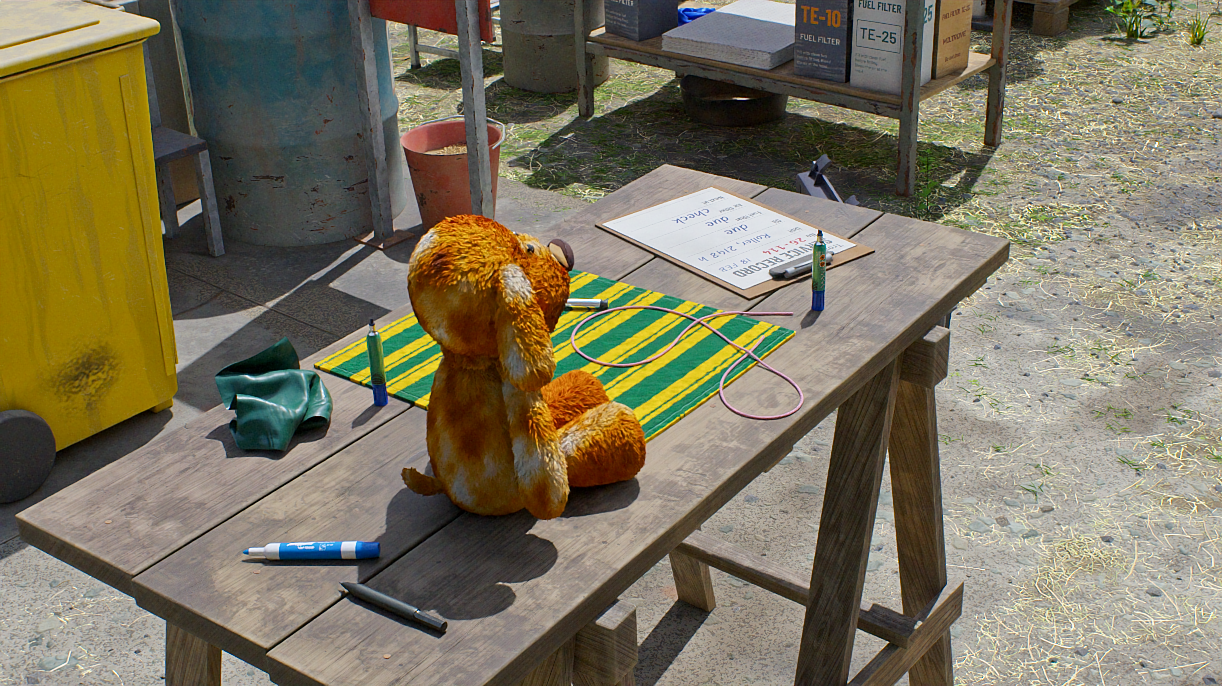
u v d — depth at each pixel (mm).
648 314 1938
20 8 3110
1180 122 4904
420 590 1441
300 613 1416
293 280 4032
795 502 3025
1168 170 4535
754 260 2072
